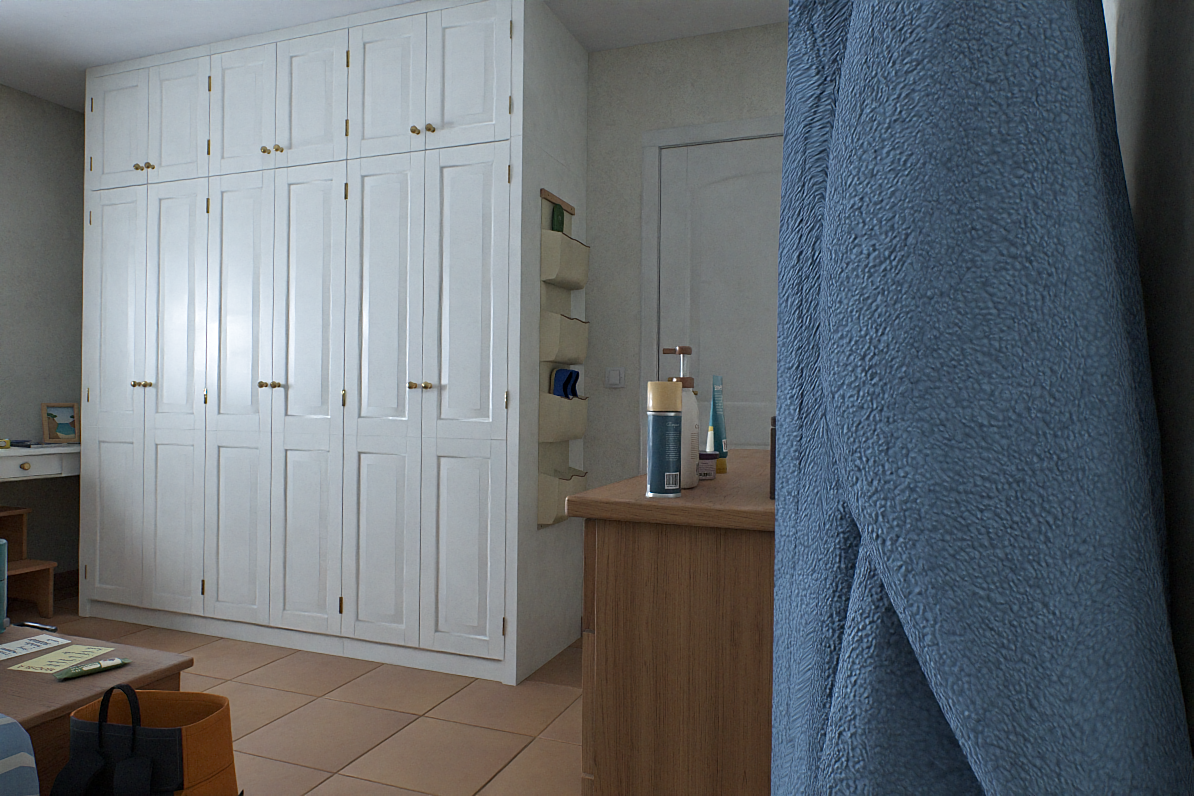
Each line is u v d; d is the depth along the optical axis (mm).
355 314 2915
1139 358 309
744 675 926
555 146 2934
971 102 296
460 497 2748
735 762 929
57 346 3894
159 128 3286
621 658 982
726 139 3027
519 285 2671
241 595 3108
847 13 397
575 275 2931
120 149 3368
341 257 2939
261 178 3083
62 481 3924
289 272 3039
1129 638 262
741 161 3008
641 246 3136
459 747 2193
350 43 2931
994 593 270
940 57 304
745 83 3002
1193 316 306
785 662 408
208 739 1262
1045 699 260
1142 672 262
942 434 285
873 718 312
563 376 2864
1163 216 341
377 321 2880
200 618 3205
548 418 2799
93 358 3418
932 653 277
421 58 2817
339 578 2933
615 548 985
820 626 380
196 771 1242
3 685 1409
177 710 1375
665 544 962
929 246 296
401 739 2239
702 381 3060
